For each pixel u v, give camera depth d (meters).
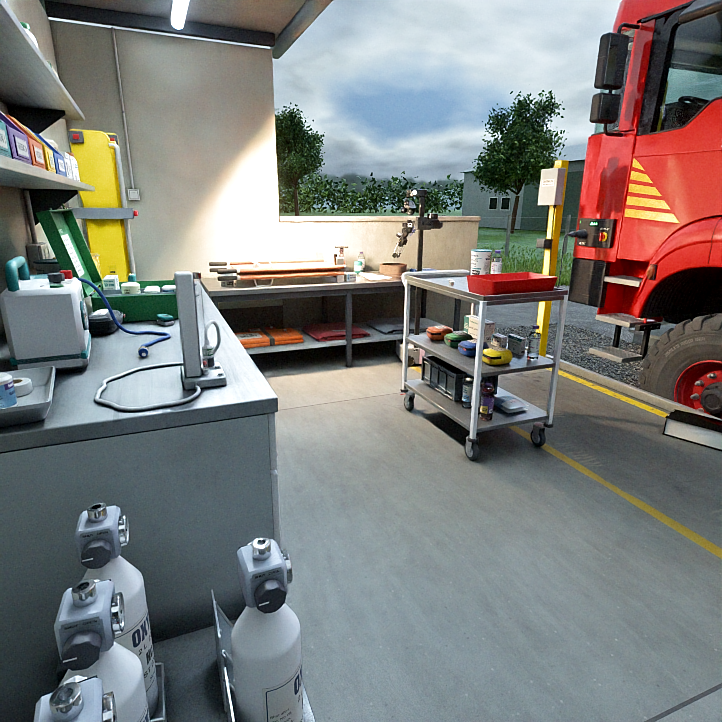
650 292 3.631
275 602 0.680
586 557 1.939
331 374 4.006
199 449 1.025
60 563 0.980
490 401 2.626
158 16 3.544
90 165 2.846
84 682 0.526
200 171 4.003
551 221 3.908
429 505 2.262
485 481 2.464
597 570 1.871
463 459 2.676
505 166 33.577
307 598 1.724
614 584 1.803
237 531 1.109
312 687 1.410
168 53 3.715
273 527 1.154
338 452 2.740
